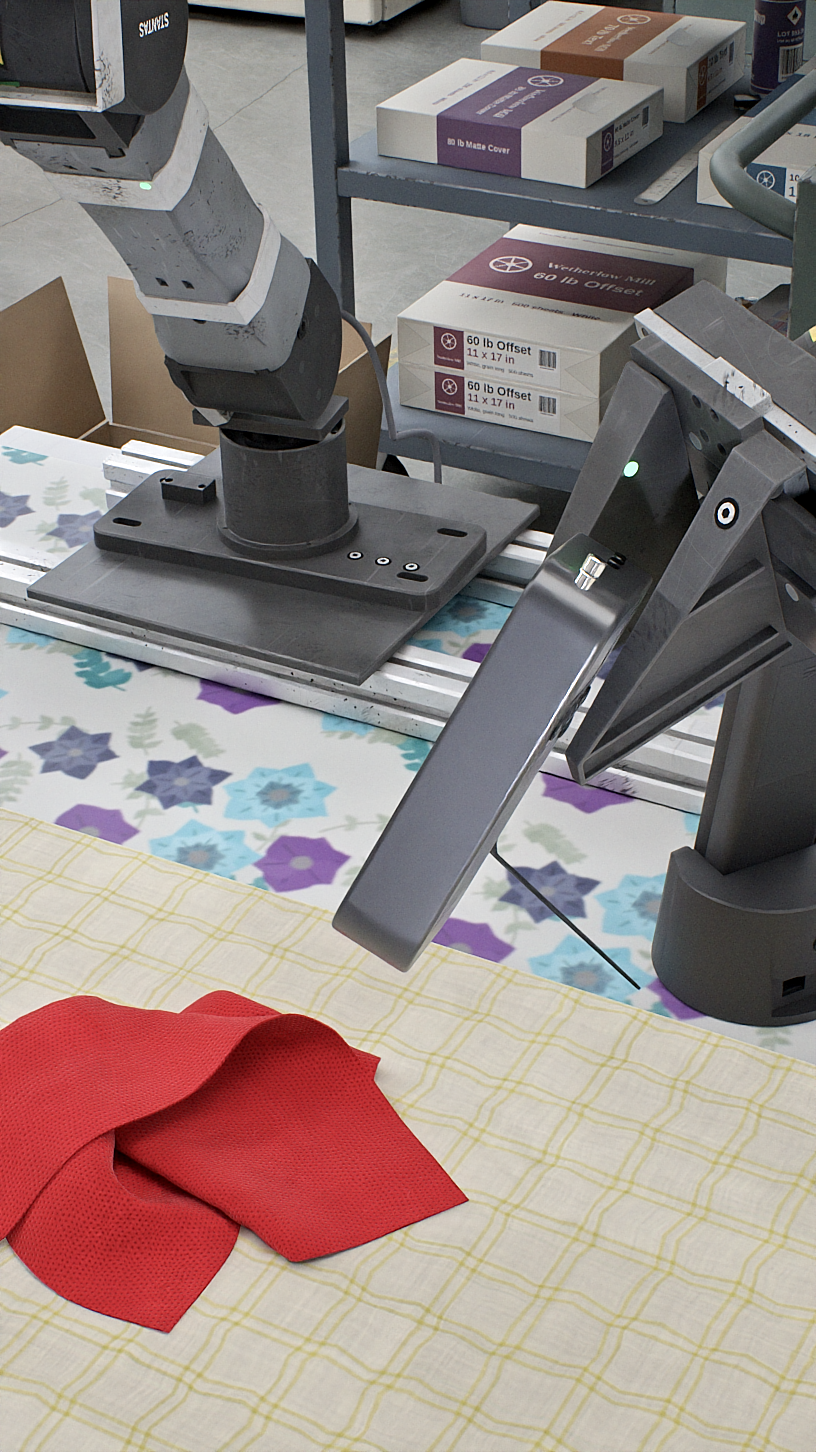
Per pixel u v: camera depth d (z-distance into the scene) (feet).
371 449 8.396
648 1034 2.874
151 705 3.565
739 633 2.059
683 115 9.244
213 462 4.004
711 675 2.053
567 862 3.189
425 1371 2.425
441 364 9.436
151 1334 2.479
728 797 2.810
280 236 3.267
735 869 2.878
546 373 9.216
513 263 9.873
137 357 8.827
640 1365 2.424
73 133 2.753
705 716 3.495
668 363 2.007
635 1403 2.381
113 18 2.544
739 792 2.786
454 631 3.730
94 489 4.197
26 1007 2.951
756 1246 2.564
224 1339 2.470
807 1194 2.630
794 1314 2.477
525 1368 2.425
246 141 14.458
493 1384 2.408
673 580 1.970
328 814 3.303
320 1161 2.686
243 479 3.586
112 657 3.690
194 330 3.278
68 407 8.815
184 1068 2.727
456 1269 2.548
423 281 12.391
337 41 8.687
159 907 3.123
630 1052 2.846
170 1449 2.347
